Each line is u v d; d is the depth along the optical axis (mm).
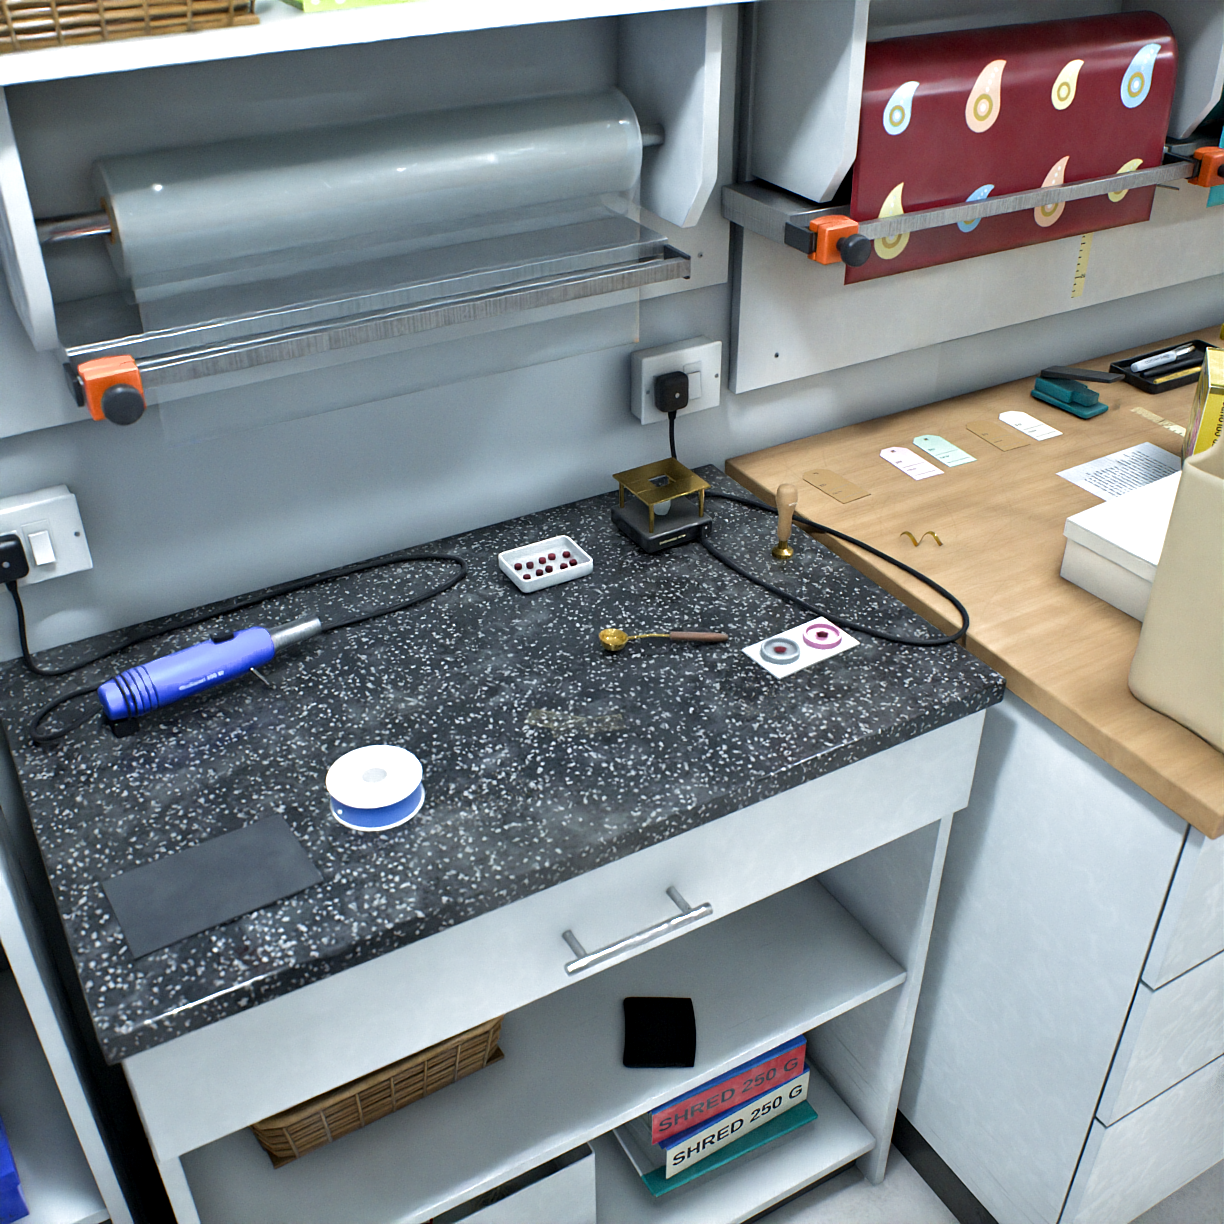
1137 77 1556
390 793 1162
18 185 999
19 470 1290
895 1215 1821
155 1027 994
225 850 1138
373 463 1488
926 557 1542
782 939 1664
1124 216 1656
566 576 1493
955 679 1345
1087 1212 1587
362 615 1434
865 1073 1785
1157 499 1503
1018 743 1422
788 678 1348
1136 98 1569
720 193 1521
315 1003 1083
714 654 1383
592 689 1333
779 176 1481
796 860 1330
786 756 1246
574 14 1120
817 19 1350
